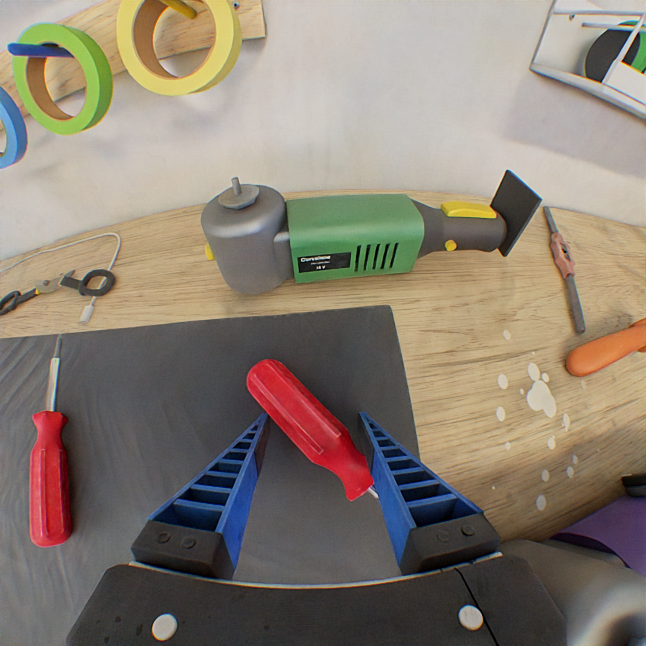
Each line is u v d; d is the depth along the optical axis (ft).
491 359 0.640
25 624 0.230
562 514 0.389
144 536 0.179
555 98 0.673
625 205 1.090
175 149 0.895
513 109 0.761
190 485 0.276
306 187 1.158
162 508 0.224
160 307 0.764
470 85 0.709
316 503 0.471
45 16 0.339
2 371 0.616
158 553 0.165
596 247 0.946
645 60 0.321
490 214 0.676
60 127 0.506
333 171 1.091
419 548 0.185
